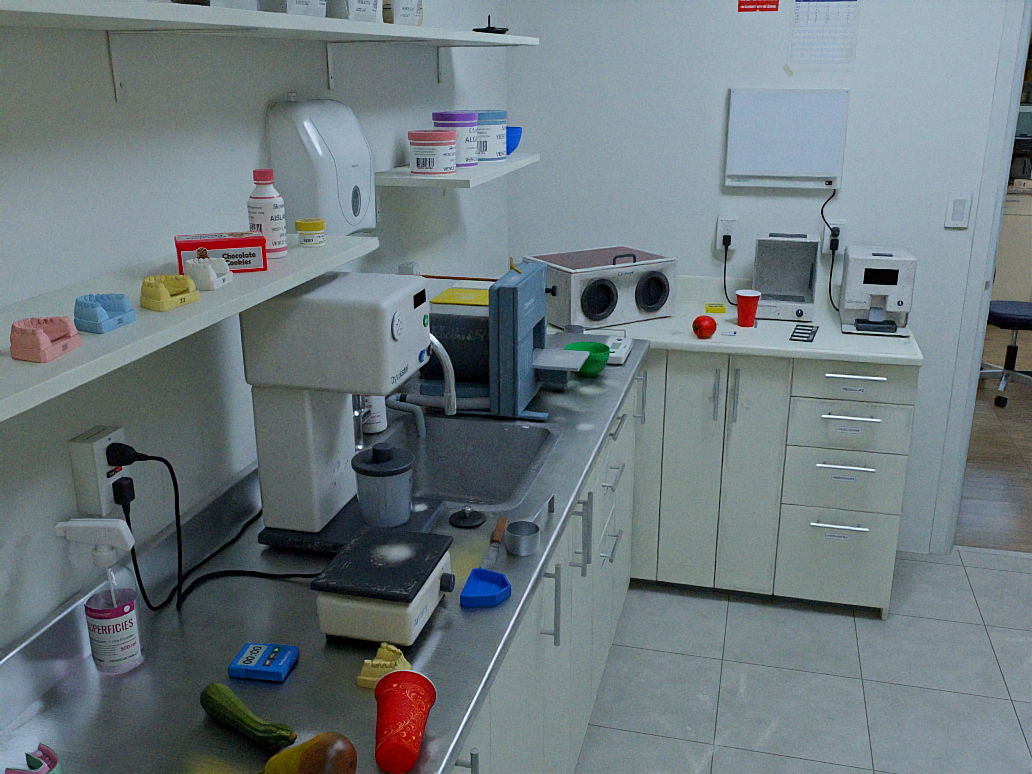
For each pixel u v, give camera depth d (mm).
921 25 3100
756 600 3289
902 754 2557
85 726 1271
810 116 3225
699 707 2745
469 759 1440
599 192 3514
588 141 3469
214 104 1695
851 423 2987
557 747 2163
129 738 1248
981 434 4744
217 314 1252
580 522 2236
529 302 2348
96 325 1124
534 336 2562
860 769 2503
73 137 1361
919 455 3509
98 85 1403
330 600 1426
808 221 3364
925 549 3600
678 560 3271
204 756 1215
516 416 2327
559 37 3388
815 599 3190
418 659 1411
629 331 3125
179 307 1249
